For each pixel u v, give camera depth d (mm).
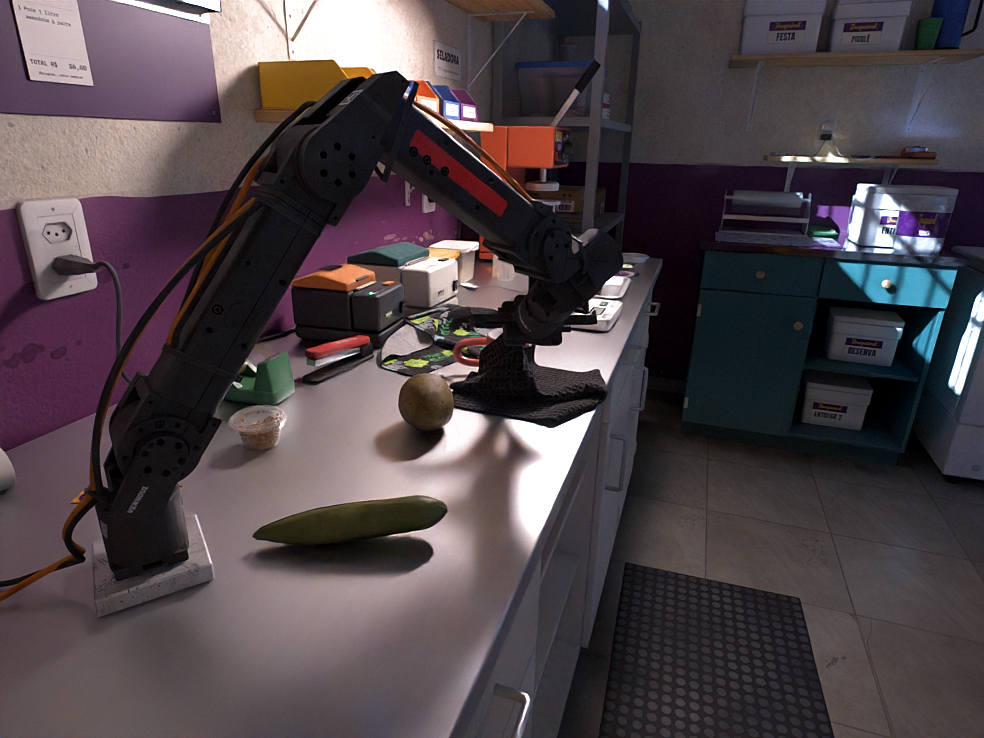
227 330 477
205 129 949
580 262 685
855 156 2533
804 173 2701
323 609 483
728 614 1688
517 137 1742
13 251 705
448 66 1752
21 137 698
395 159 523
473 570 530
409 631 463
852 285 2278
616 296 1412
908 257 2172
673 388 3207
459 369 998
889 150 2572
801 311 2365
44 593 494
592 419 832
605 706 1405
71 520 468
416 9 1535
